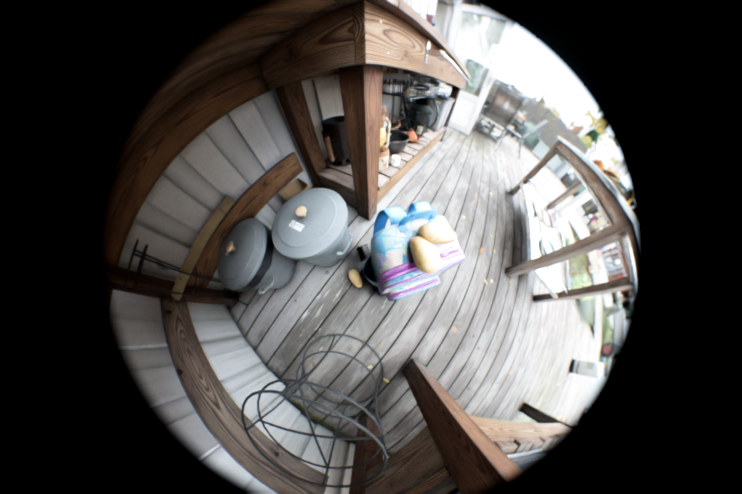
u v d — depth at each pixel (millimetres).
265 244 436
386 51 104
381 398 450
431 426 155
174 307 190
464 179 995
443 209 852
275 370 488
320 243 434
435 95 445
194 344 189
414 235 334
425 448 102
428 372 417
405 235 334
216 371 216
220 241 437
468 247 745
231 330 473
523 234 782
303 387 463
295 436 224
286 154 573
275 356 523
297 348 552
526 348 444
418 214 304
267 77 167
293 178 659
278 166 529
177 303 215
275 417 263
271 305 634
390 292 475
